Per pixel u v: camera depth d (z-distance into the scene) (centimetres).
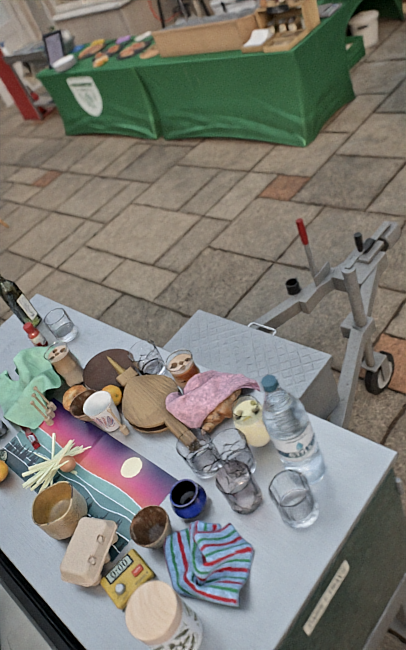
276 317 241.9
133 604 100.8
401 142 390.7
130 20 703.6
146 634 96.1
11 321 214.8
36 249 482.3
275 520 117.3
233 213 405.4
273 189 408.8
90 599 119.9
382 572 132.2
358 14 526.8
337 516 113.1
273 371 186.5
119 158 561.4
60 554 130.9
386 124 416.0
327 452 124.3
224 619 106.8
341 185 379.8
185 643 101.0
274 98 428.5
